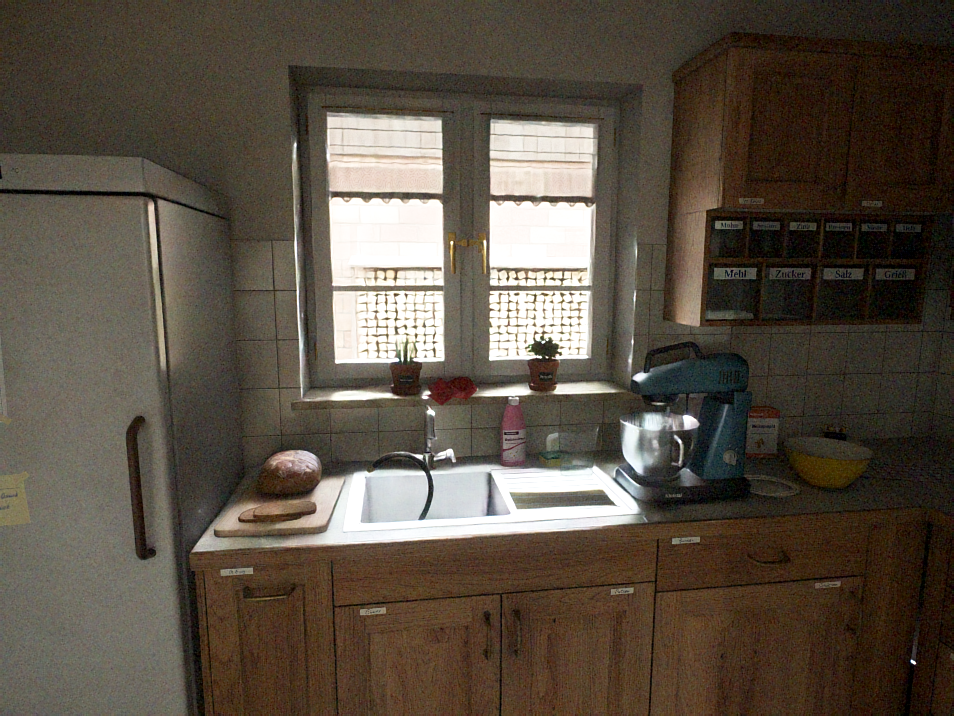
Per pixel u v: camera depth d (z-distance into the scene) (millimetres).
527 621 1471
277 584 1361
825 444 1832
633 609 1511
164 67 1692
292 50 1736
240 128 1746
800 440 1844
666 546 1498
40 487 1203
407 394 1938
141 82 1689
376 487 1783
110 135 1697
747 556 1534
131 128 1703
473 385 1966
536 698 1514
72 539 1227
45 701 1269
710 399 1685
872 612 1628
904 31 2011
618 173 2123
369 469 1777
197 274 1449
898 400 2216
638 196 1957
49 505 1210
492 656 1471
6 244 1128
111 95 1683
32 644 1247
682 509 1545
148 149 1717
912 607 1646
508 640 1471
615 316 2178
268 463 1608
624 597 1502
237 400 1796
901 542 1608
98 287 1163
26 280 1142
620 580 1493
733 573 1540
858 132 1679
